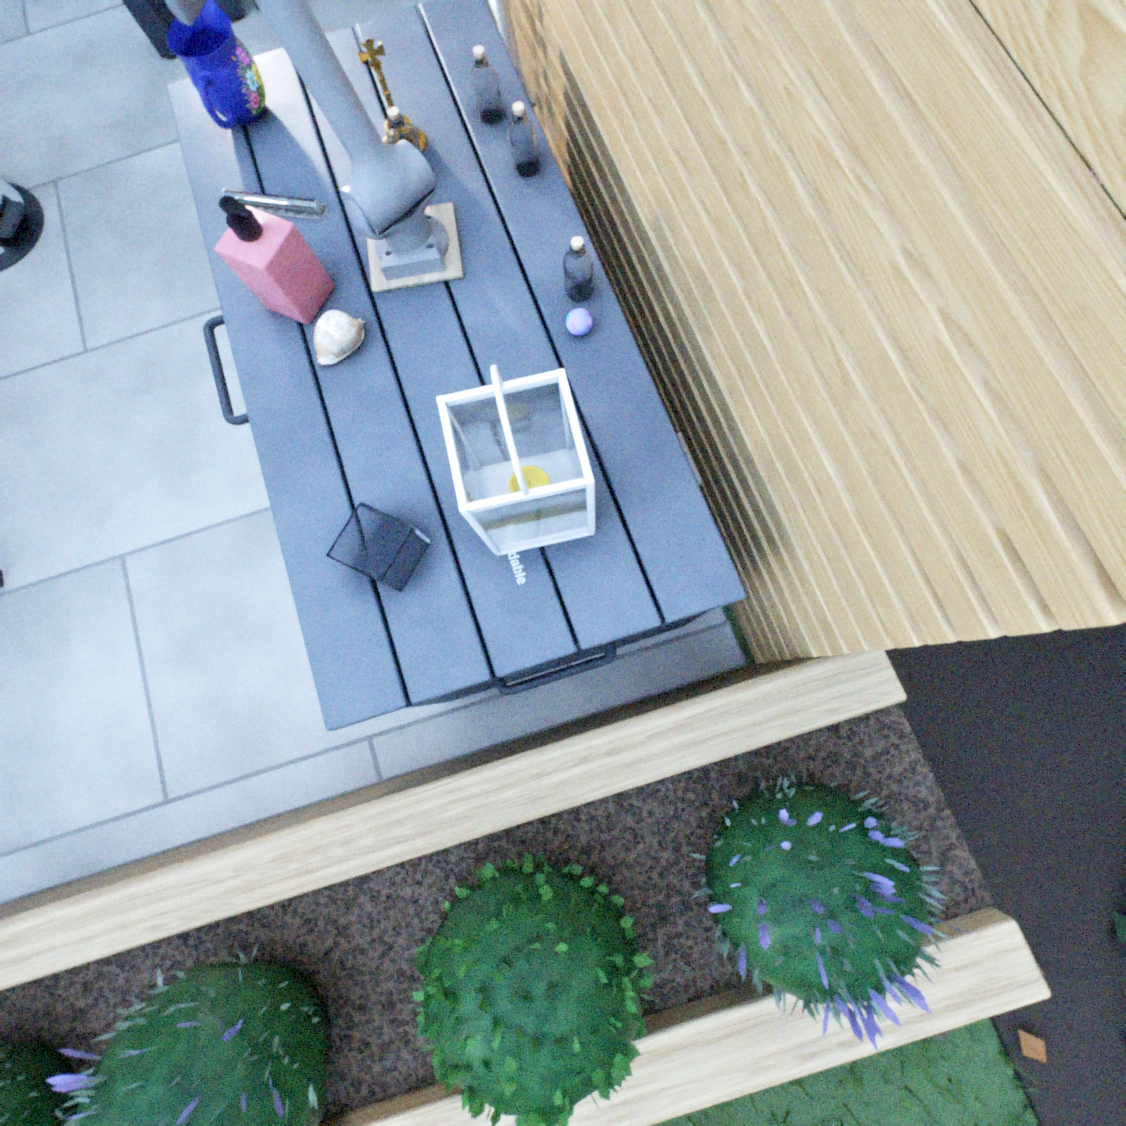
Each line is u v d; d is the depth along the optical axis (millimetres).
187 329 1546
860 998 664
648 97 764
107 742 1321
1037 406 364
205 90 867
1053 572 396
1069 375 343
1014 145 320
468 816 855
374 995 853
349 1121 800
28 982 890
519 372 834
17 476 1486
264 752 1291
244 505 1424
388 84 966
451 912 744
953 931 792
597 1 805
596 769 856
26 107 1758
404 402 844
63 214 1659
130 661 1358
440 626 763
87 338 1562
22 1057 803
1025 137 314
